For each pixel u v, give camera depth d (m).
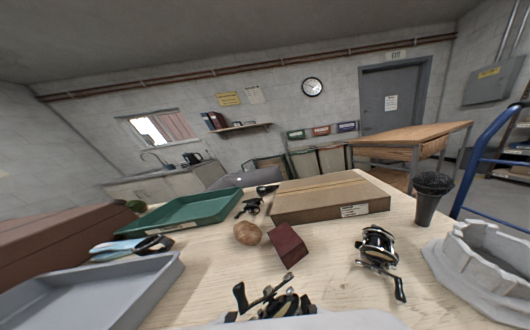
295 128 1.953
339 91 1.789
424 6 1.297
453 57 1.703
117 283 0.245
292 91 1.734
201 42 1.281
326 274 0.204
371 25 1.435
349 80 1.742
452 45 1.678
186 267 0.257
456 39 1.627
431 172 0.212
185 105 1.686
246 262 0.246
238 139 1.943
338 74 1.699
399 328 0.085
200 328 0.086
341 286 0.185
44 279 0.244
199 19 1.051
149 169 2.005
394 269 0.177
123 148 1.842
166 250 0.303
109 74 1.481
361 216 0.316
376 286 0.179
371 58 1.657
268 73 1.622
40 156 1.409
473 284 0.148
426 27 1.573
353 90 1.801
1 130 1.259
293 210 0.302
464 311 0.144
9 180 1.228
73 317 0.201
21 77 1.344
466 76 1.639
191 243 0.321
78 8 0.848
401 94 1.982
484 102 1.557
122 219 0.398
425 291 0.166
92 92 1.537
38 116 1.467
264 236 0.304
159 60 1.429
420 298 0.160
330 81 1.726
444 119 2.008
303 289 0.189
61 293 0.244
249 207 0.379
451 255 0.171
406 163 2.351
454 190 1.367
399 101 2.025
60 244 0.292
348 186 0.373
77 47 1.117
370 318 0.095
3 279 0.232
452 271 0.163
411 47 1.647
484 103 1.560
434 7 1.330
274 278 0.210
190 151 1.945
